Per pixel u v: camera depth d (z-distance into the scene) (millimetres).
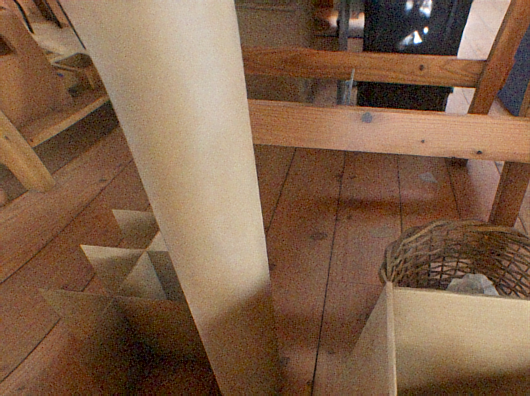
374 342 282
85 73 1049
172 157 247
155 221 618
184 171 255
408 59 824
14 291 665
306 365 573
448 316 305
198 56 213
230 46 227
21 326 612
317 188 936
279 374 520
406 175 992
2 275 692
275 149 1077
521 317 297
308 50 831
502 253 647
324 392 542
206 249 305
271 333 438
